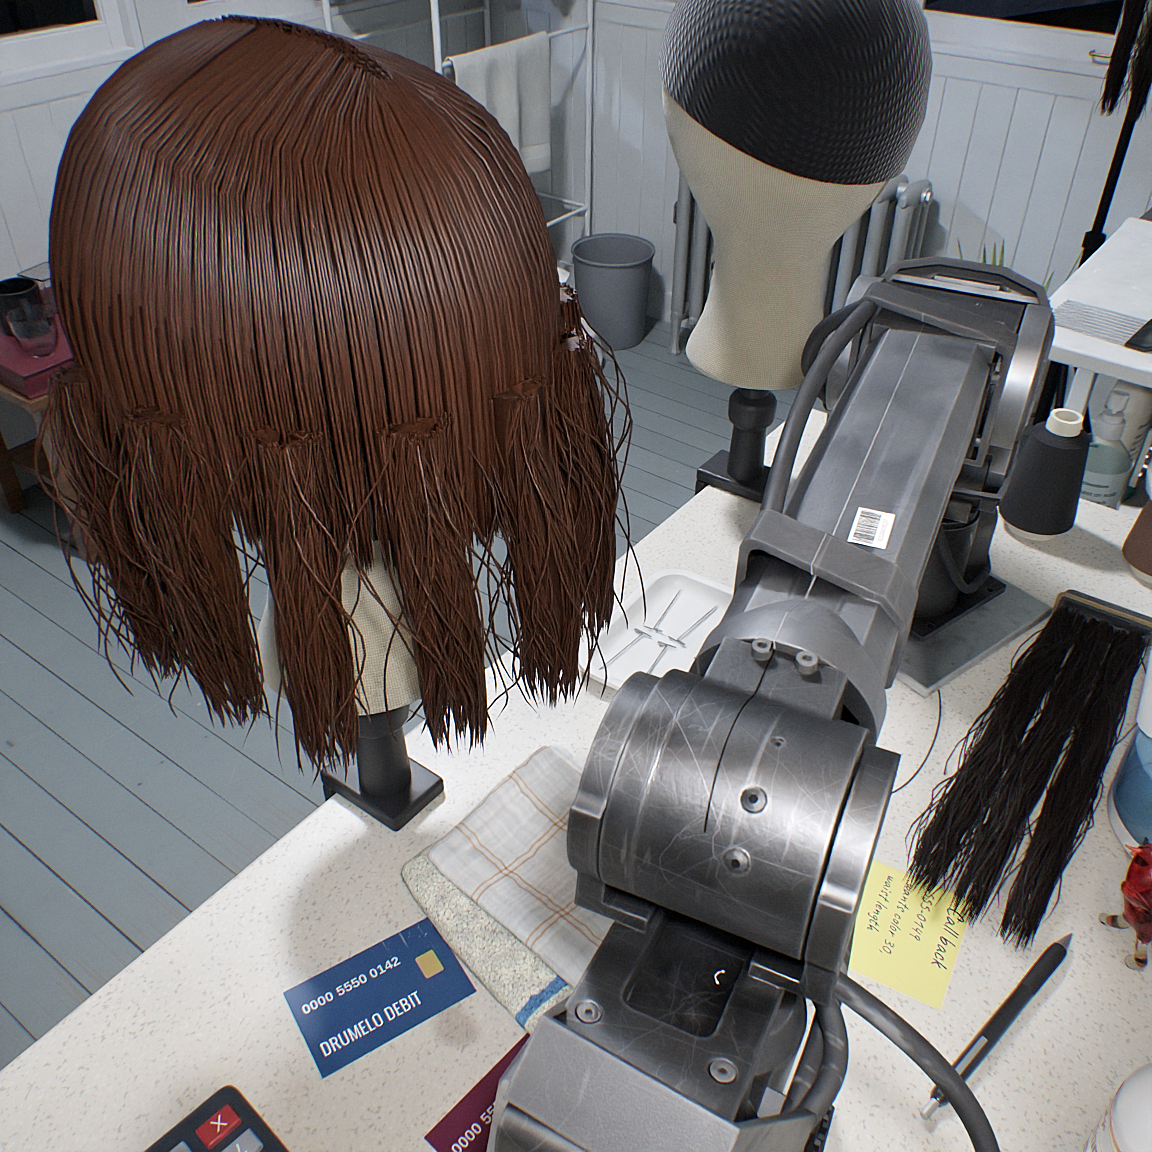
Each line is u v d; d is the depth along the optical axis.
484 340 0.410
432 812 0.663
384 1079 0.531
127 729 1.946
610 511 0.506
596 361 0.473
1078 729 0.709
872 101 0.687
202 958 0.583
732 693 0.275
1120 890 0.621
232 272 0.377
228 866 1.712
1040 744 0.683
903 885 0.622
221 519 0.421
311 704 0.450
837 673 0.282
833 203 0.740
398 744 0.643
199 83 0.393
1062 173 2.450
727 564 0.863
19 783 1.845
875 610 0.310
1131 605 0.826
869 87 0.681
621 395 2.946
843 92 0.680
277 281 0.379
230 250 0.375
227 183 0.373
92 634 2.151
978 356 0.422
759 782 0.252
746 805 0.249
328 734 0.461
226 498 0.416
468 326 0.403
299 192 0.374
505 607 2.225
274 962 0.581
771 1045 0.294
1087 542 0.890
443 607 0.438
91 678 2.051
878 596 0.311
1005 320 0.446
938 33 2.508
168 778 1.855
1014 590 0.825
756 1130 0.236
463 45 3.179
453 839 0.592
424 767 0.676
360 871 0.628
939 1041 0.548
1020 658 0.730
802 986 0.270
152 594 0.490
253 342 0.386
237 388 0.394
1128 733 0.719
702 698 0.270
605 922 0.553
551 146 3.281
